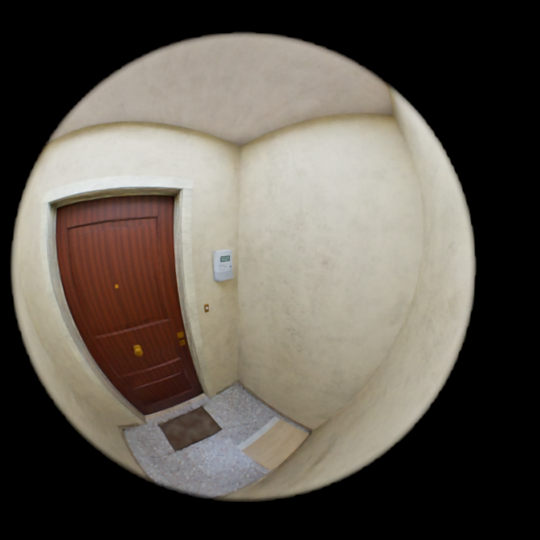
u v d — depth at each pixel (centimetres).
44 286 19.5
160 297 86.9
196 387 117.9
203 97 34.7
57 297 27.9
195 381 115.9
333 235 59.0
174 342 96.5
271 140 70.5
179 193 74.3
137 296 74.6
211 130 67.1
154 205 72.1
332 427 38.3
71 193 26.5
